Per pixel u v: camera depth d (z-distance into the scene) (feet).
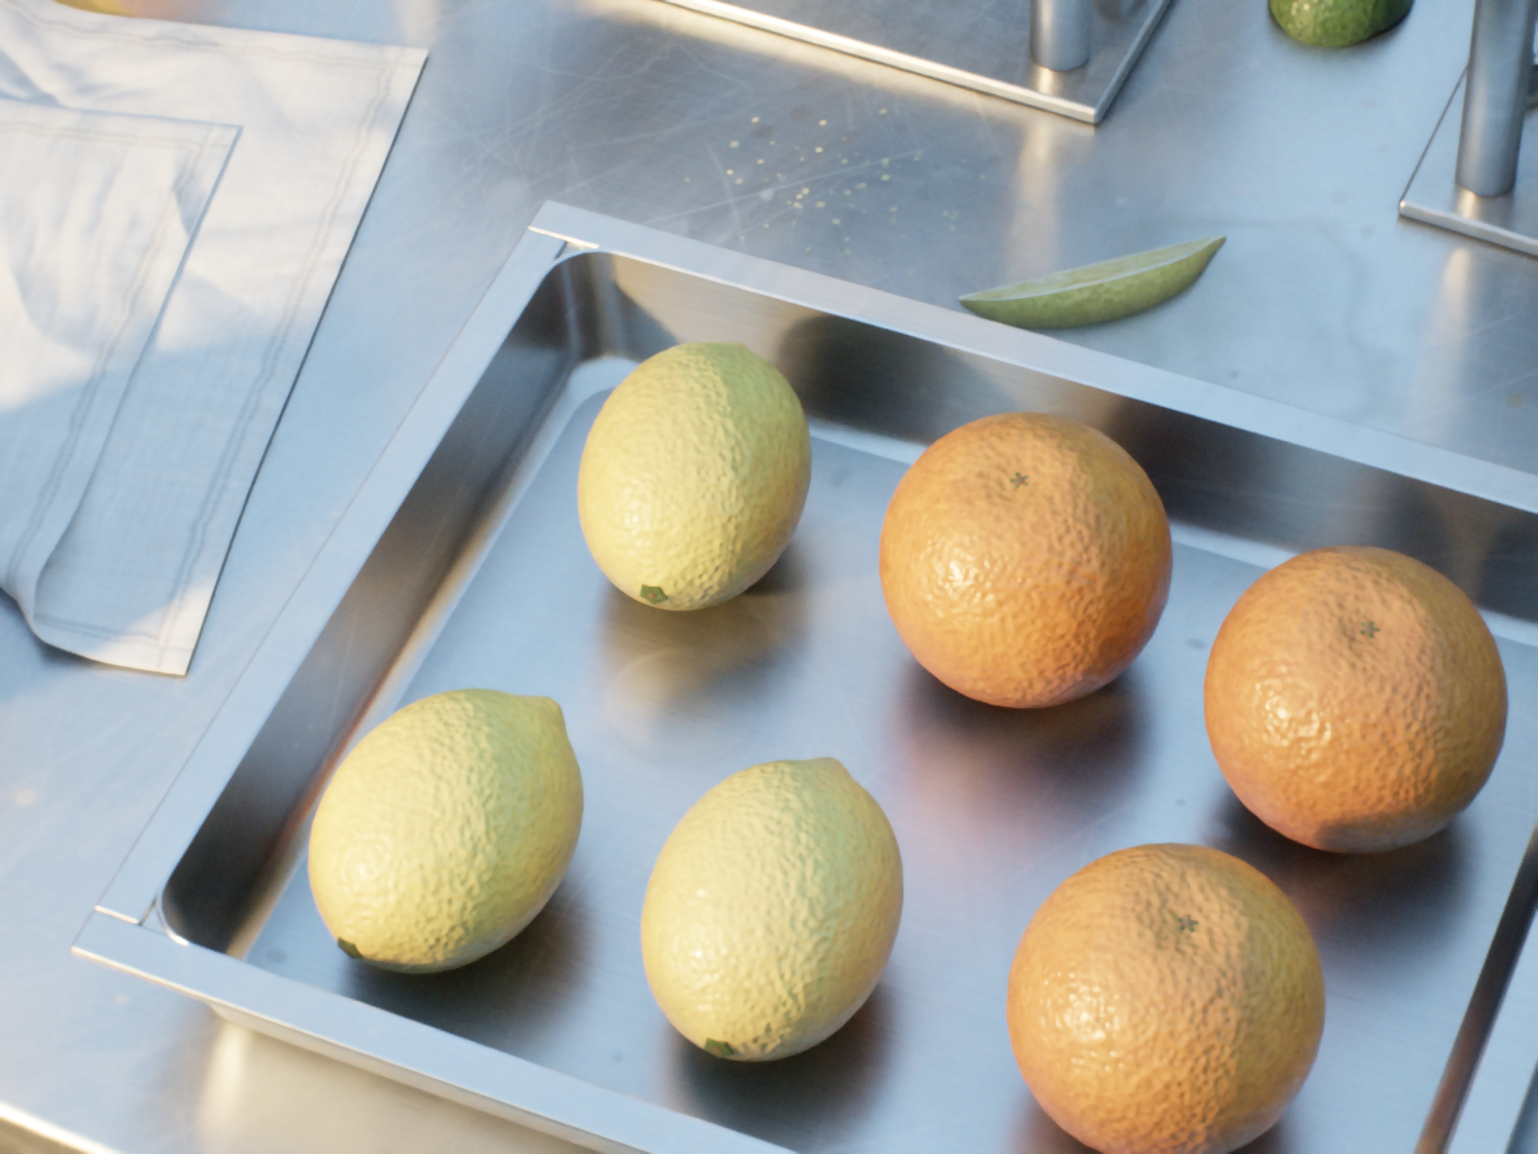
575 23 3.902
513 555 3.445
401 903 3.037
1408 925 3.168
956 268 3.669
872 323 3.444
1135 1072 2.877
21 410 3.558
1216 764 3.279
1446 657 3.070
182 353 3.618
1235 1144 2.938
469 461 3.428
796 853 2.996
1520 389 3.554
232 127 3.808
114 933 3.047
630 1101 2.937
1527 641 3.352
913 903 3.197
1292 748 3.070
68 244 3.711
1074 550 3.158
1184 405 3.372
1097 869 2.958
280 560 3.462
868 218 3.714
